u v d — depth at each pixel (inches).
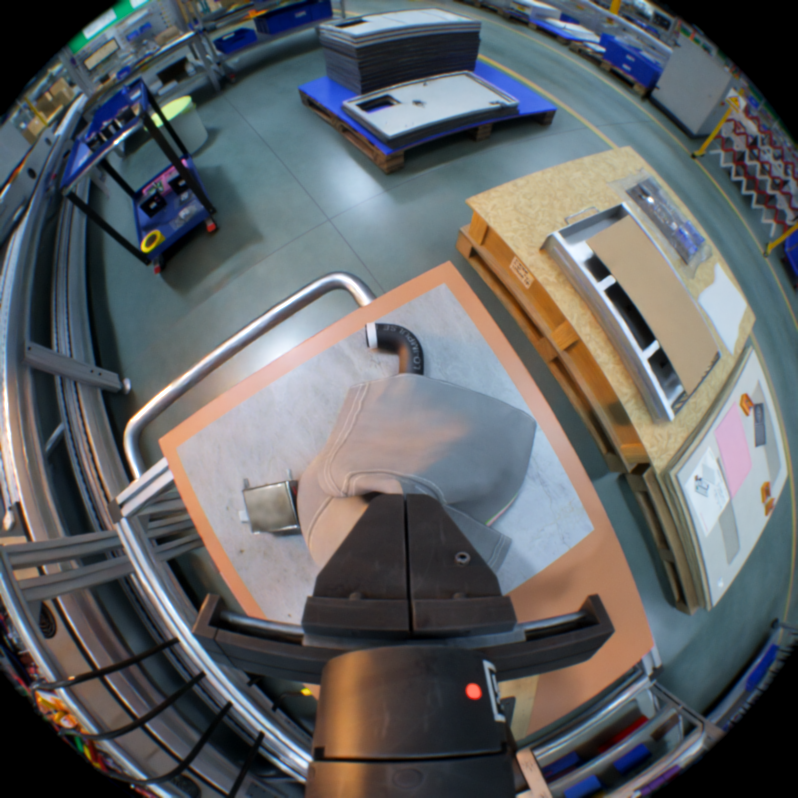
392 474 7.52
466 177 53.63
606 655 10.81
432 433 10.62
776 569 33.88
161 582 12.96
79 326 41.31
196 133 55.61
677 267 36.99
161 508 16.91
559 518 12.32
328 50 44.46
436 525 5.81
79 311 42.32
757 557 36.63
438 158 54.73
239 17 96.74
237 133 59.75
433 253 50.83
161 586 12.76
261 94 63.24
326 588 4.41
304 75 64.18
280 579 12.32
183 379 14.51
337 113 51.37
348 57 42.73
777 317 46.74
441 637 3.61
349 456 9.19
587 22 68.99
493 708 2.36
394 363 13.66
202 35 89.56
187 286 52.06
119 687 14.68
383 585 4.51
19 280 25.18
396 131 46.23
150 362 49.94
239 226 53.68
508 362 13.53
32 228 28.46
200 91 68.05
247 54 72.66
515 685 10.51
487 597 3.98
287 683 39.79
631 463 39.14
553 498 12.48
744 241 51.17
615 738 26.90
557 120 57.44
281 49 70.89
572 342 38.67
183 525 32.28
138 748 9.22
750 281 48.80
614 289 36.45
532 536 12.26
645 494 42.27
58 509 38.02
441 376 13.50
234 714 28.43
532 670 3.46
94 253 56.36
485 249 45.14
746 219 52.95
